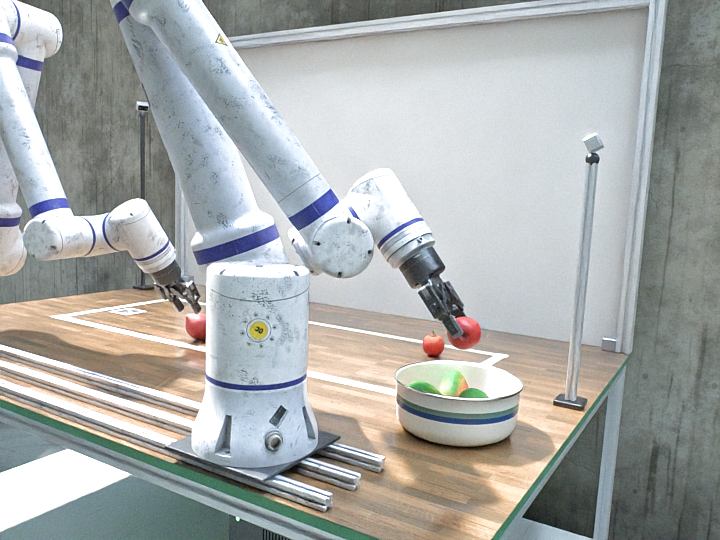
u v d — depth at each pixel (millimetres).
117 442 1026
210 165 1048
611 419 1839
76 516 1883
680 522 1873
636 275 1765
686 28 1746
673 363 1844
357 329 1963
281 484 864
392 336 1888
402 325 2056
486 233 2024
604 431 1845
